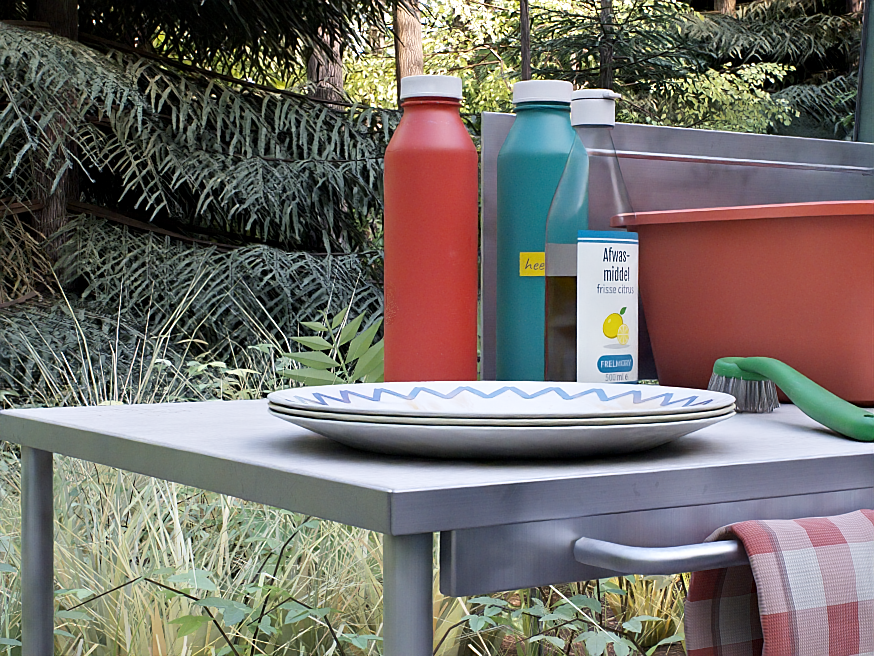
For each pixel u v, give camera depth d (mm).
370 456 777
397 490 652
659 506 733
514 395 946
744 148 1451
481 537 679
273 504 737
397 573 672
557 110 1209
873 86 2252
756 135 1459
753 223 1148
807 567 705
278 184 7807
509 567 688
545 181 1193
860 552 726
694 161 1385
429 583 677
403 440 748
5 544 3348
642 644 3909
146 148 7811
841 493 806
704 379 1217
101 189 8976
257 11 8533
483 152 1286
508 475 698
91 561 3299
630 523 727
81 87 6960
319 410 761
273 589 3104
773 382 1065
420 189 1168
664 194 1397
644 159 1383
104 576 3035
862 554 727
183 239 7656
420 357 1170
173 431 913
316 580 3236
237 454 785
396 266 1179
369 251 7063
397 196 1177
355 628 3664
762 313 1155
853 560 721
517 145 1203
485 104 15601
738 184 1448
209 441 853
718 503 756
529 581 694
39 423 1001
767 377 1009
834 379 1112
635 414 734
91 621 3051
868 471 813
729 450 811
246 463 760
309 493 708
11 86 6467
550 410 923
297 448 816
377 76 13372
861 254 1084
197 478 806
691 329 1220
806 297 1118
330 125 8874
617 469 725
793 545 706
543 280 1195
